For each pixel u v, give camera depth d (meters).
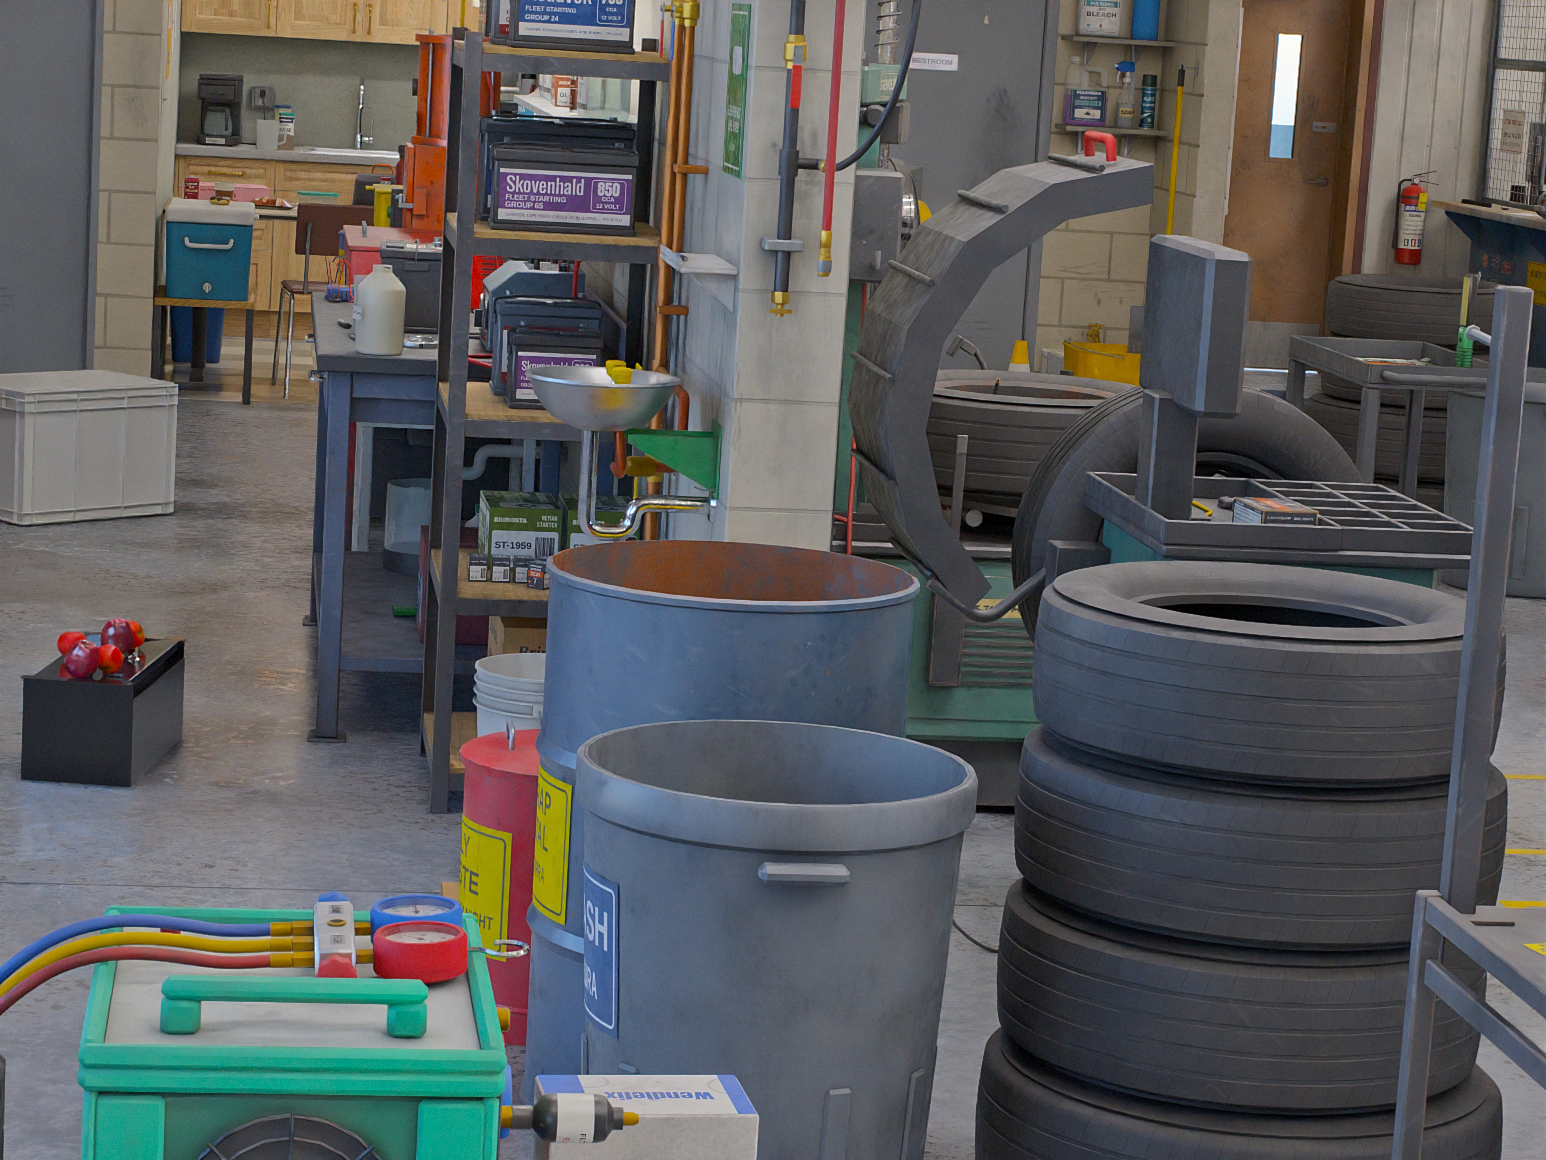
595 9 7.399
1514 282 17.547
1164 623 4.921
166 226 14.291
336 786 7.744
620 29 7.413
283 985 2.674
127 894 6.741
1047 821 5.093
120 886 6.796
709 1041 4.776
